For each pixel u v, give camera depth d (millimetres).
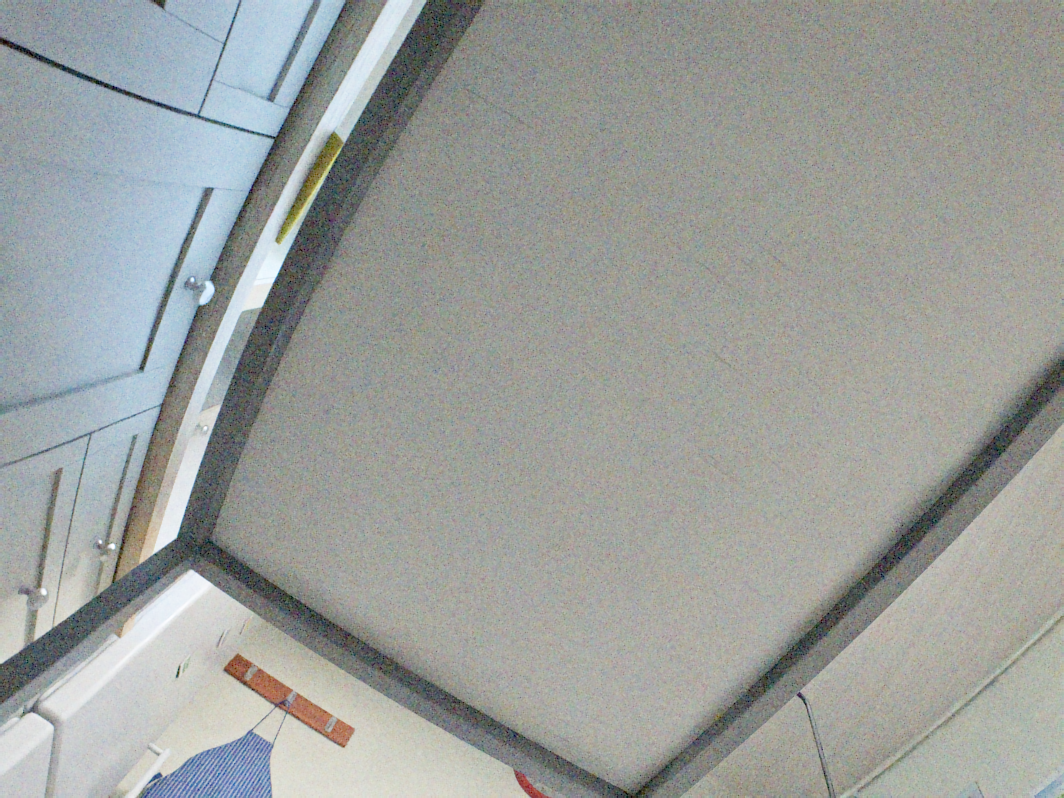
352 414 662
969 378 614
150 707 1264
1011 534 2577
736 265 580
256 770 1691
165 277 622
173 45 427
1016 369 606
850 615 710
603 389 642
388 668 790
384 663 792
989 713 2768
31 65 356
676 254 578
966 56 473
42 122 380
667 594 745
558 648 786
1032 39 462
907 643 2847
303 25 539
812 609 746
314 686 2121
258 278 1337
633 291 596
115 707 1042
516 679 811
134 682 1082
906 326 596
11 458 541
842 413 640
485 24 482
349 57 586
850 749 3148
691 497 690
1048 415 593
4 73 347
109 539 840
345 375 642
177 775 1504
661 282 591
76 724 896
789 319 601
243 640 1870
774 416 646
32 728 797
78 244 475
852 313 594
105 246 505
